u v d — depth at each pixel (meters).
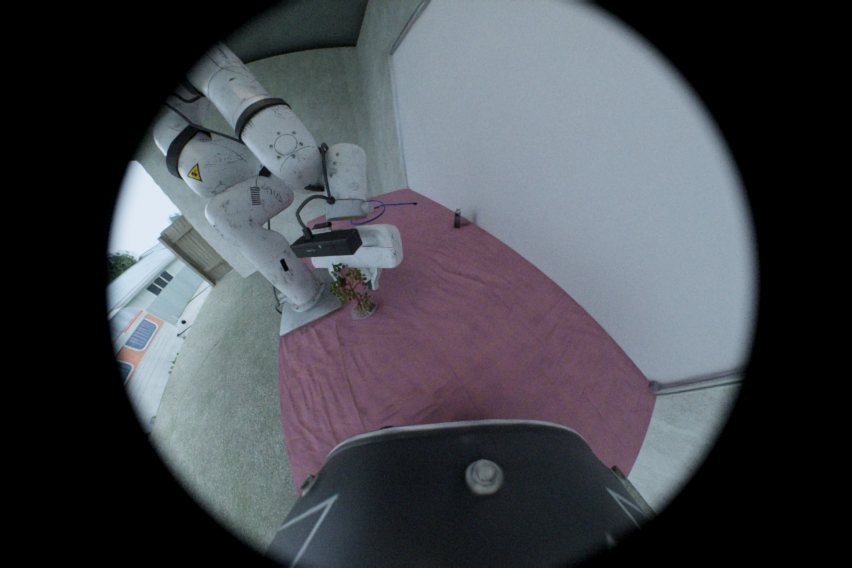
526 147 0.243
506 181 0.344
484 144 0.329
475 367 0.235
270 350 0.866
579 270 0.270
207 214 0.089
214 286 1.523
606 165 0.132
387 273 0.396
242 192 0.123
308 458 0.118
